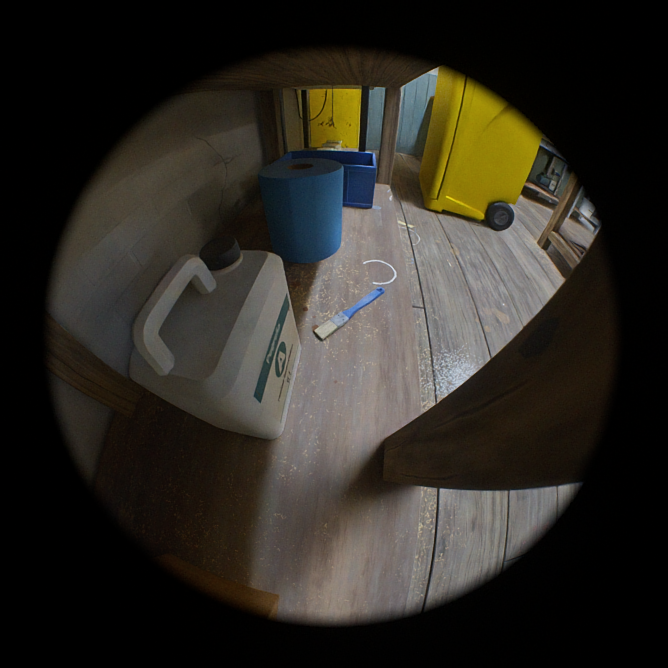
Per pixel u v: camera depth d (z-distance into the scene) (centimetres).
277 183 39.9
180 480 27.8
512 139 66.4
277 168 44.2
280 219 47.5
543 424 5.7
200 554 20.8
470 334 66.6
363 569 21.4
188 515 24.5
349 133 155.5
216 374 15.6
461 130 73.7
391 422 34.7
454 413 13.3
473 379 11.7
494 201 101.7
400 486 28.8
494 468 7.9
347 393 37.7
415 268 85.0
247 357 18.4
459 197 107.7
